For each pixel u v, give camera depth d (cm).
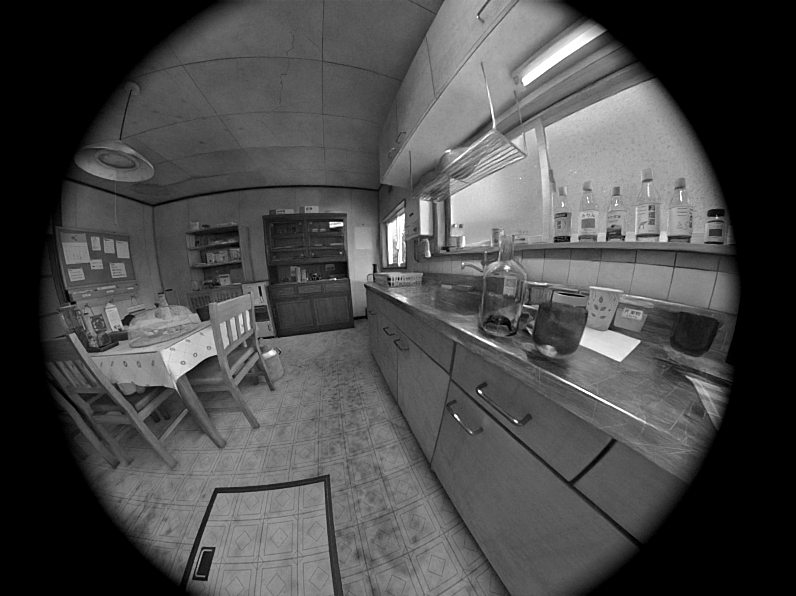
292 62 40.5
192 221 135.4
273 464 52.4
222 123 63.7
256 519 28.6
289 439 67.6
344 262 249.7
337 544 27.2
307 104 73.6
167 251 137.8
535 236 57.5
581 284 37.8
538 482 14.6
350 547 26.7
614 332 22.2
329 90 65.6
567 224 38.9
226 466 44.2
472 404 31.2
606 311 22.5
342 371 134.3
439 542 27.6
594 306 25.1
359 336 209.2
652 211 15.1
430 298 112.9
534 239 58.3
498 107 42.3
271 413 82.7
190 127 52.5
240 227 164.0
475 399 30.4
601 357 16.0
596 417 9.5
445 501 41.3
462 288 86.4
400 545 27.8
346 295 224.0
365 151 141.5
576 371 14.8
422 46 35.6
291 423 78.1
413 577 18.2
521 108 36.9
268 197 184.2
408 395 69.6
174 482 26.6
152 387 38.4
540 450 15.8
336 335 212.7
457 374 36.1
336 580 16.6
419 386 57.4
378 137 120.8
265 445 61.0
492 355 24.6
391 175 113.9
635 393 8.2
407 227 133.3
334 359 153.5
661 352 11.4
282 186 186.4
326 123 96.3
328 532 30.5
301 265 226.4
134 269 96.2
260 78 43.7
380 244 262.6
